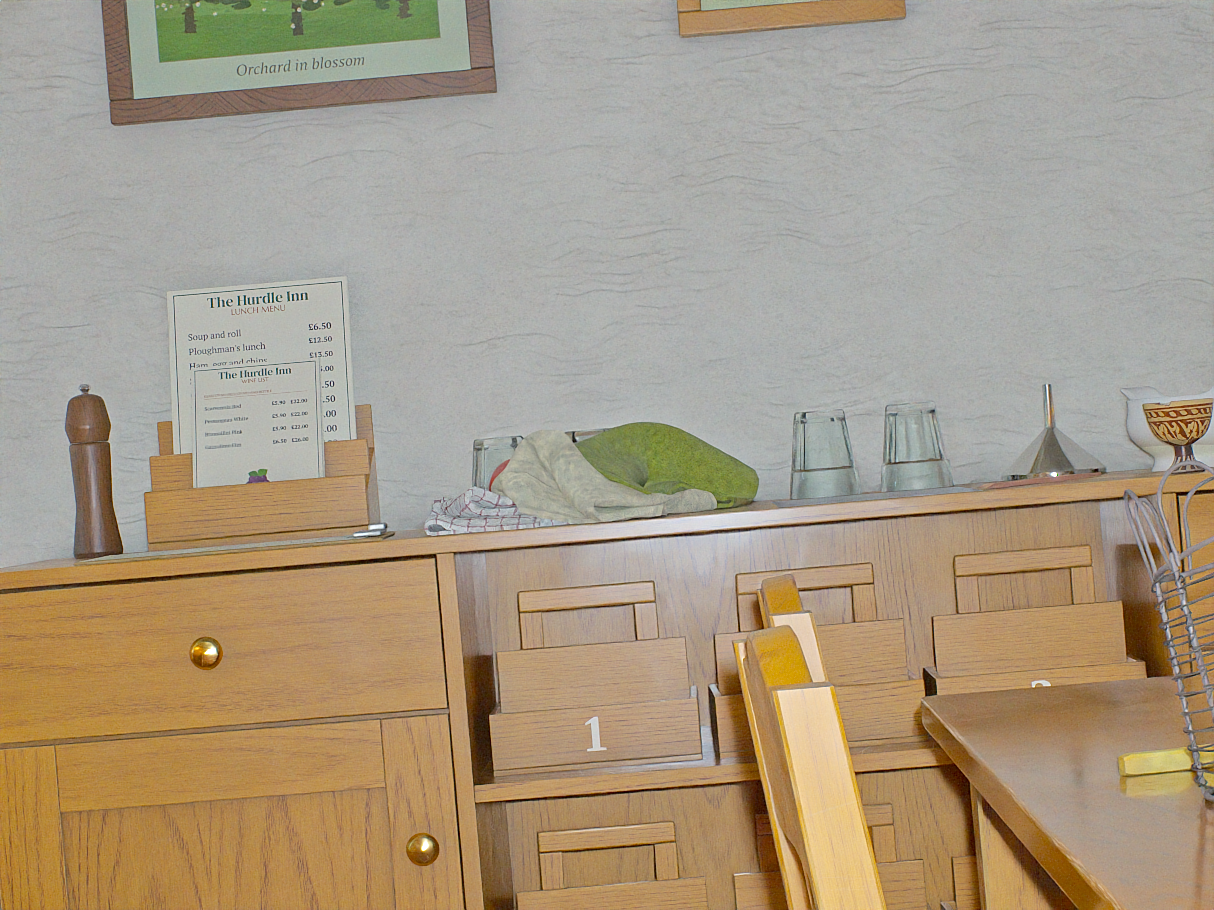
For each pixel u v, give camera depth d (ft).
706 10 11.504
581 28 11.603
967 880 10.557
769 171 11.583
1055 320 11.559
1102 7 11.554
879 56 11.577
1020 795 5.447
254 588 10.109
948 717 7.021
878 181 11.574
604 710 10.329
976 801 7.384
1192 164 11.554
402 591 10.097
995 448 11.567
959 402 11.570
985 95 11.567
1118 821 4.989
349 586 10.101
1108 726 6.515
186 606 10.115
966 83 11.571
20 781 10.132
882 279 11.572
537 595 10.598
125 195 11.647
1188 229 11.552
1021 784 5.610
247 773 10.114
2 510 11.679
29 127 11.654
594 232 11.604
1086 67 11.556
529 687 10.601
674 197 11.594
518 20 11.608
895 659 10.579
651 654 10.590
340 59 11.586
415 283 11.625
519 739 10.337
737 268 11.590
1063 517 11.520
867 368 11.579
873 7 11.484
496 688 11.576
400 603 10.097
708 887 11.561
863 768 10.075
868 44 11.576
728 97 11.590
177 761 10.119
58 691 10.127
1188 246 11.549
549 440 10.457
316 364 11.277
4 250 11.663
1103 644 10.551
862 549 11.539
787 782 4.519
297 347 11.426
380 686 10.101
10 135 11.656
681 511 10.487
